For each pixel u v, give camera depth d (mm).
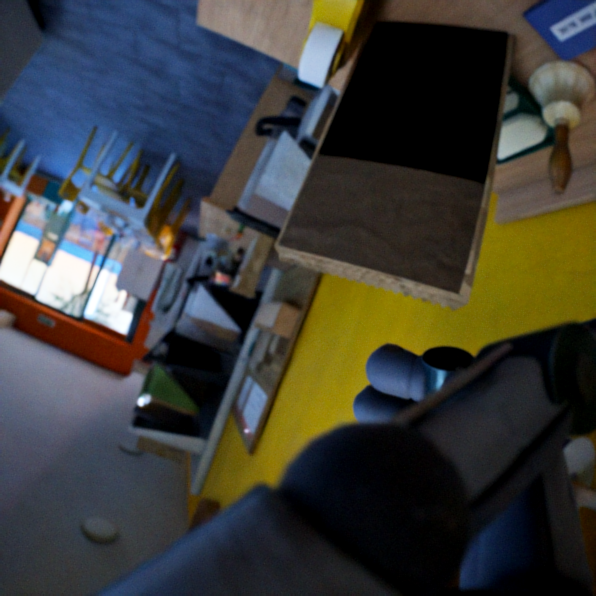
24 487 1959
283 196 1099
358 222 286
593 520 264
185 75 1893
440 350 92
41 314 5847
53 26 1588
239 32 436
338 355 1033
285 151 1105
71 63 1985
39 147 4209
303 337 1388
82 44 1747
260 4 375
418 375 88
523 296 492
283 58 469
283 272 2097
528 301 479
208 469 2024
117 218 3295
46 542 1246
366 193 291
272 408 1392
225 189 1357
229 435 1890
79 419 3581
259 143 1403
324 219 297
